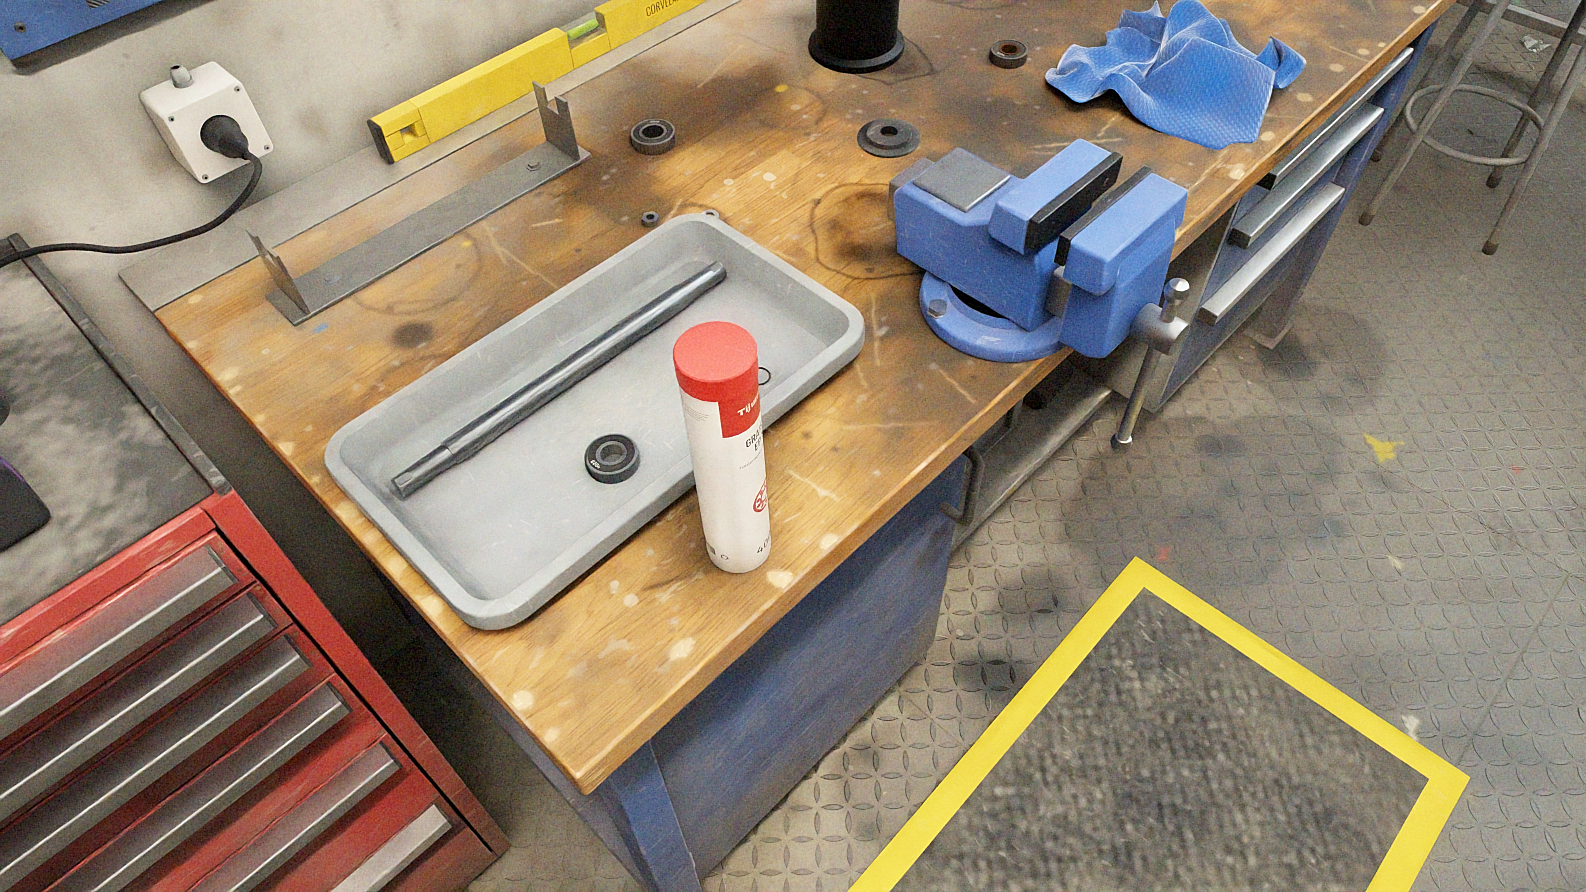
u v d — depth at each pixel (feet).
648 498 2.724
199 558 2.619
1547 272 7.531
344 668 3.334
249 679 2.943
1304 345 7.128
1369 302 7.377
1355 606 5.855
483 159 3.884
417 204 3.724
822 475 2.923
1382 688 5.542
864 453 2.969
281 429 3.073
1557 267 7.562
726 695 3.456
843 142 3.904
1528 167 7.150
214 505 2.613
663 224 3.423
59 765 2.567
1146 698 5.504
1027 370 3.160
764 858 5.057
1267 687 5.528
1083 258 2.697
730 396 2.162
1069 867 4.972
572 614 2.660
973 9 4.486
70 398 2.824
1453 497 6.308
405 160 3.892
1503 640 5.703
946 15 4.460
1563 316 7.249
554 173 3.796
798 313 3.289
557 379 3.067
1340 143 5.423
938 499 3.951
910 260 3.325
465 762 5.393
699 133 3.959
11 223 3.210
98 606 2.522
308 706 3.239
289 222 3.677
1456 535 6.137
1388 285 7.481
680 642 2.603
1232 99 3.932
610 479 2.886
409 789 3.995
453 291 3.432
